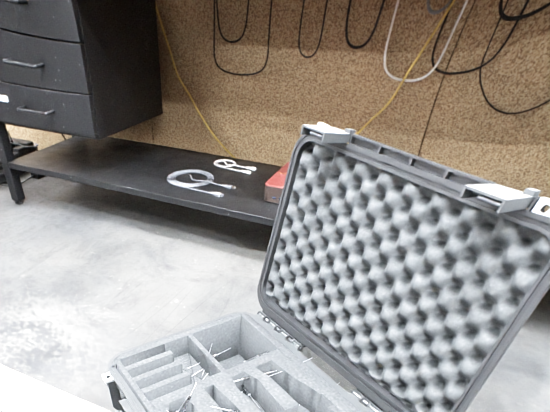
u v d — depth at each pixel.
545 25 1.284
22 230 1.698
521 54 1.315
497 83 1.354
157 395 0.866
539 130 1.373
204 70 1.703
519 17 1.256
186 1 1.598
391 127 1.528
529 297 0.584
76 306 1.335
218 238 1.653
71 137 2.183
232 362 1.078
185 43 1.676
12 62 1.422
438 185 0.651
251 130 1.760
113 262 1.524
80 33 1.313
